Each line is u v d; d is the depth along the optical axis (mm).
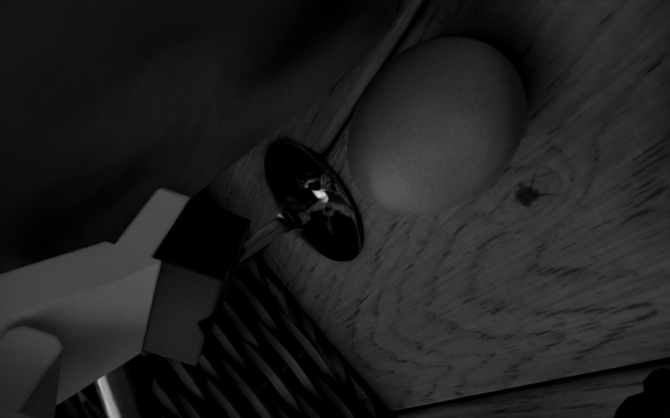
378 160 146
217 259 79
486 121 144
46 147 103
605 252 181
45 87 99
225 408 344
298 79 159
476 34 172
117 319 75
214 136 141
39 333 60
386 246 271
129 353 82
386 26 188
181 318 81
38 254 113
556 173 178
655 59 139
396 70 150
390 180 146
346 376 375
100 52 104
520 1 156
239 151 162
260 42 135
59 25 97
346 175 263
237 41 129
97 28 103
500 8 161
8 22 92
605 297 191
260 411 351
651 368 195
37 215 108
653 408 95
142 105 116
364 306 321
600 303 194
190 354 85
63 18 98
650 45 138
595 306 196
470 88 143
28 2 93
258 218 360
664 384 94
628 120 152
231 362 360
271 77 146
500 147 148
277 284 388
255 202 350
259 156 314
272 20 135
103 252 73
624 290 184
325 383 371
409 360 317
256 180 333
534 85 167
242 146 161
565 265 196
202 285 77
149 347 85
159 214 82
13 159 99
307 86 167
